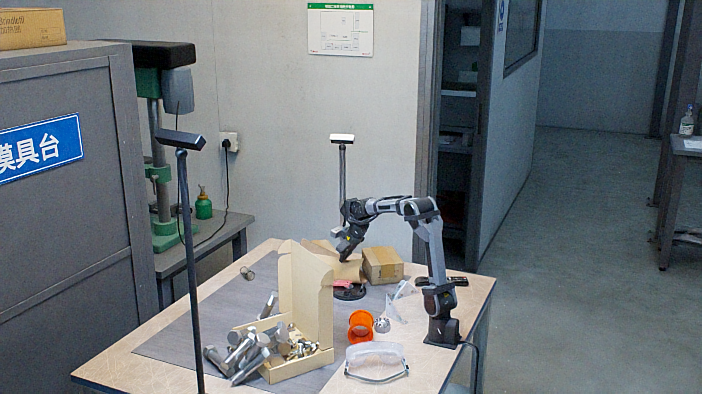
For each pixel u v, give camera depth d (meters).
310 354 1.838
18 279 1.785
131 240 2.182
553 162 6.494
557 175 6.060
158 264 2.427
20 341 1.818
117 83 2.027
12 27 1.827
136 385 1.710
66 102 1.860
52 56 1.794
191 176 3.208
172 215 2.908
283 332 1.779
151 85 2.377
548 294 3.756
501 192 4.638
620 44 7.462
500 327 3.396
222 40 2.905
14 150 1.714
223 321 2.028
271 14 2.770
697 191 5.610
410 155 2.710
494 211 4.459
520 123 5.078
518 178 5.389
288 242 1.917
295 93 2.838
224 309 2.101
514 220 4.916
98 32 3.170
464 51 6.012
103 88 1.985
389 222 2.844
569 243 4.488
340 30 2.662
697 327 3.402
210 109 3.043
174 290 3.489
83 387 1.774
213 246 2.659
